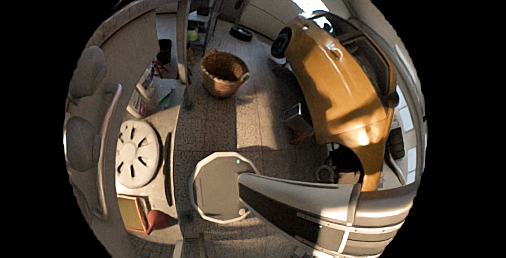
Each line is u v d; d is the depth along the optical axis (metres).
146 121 0.378
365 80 0.379
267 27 2.027
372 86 0.333
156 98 0.429
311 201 0.157
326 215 0.113
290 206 0.201
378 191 0.057
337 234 0.074
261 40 2.099
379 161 0.294
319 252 0.080
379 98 0.295
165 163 0.372
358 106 0.474
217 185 0.529
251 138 1.007
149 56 0.112
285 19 1.663
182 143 0.711
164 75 0.758
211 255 0.458
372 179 0.310
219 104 0.958
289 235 0.173
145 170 0.306
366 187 0.334
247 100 1.130
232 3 1.258
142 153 0.319
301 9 1.193
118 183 0.210
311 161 1.388
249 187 0.425
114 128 0.068
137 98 0.288
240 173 0.593
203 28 0.982
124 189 0.222
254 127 1.062
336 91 0.652
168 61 0.782
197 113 0.835
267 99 1.293
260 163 0.971
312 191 0.175
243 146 0.944
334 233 0.080
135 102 0.276
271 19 1.736
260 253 0.624
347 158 0.734
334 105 0.687
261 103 1.217
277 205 0.246
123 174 0.233
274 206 0.257
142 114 0.350
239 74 0.979
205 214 0.439
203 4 0.676
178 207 0.541
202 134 0.807
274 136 1.153
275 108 1.311
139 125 0.339
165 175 0.355
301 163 1.255
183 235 0.310
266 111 1.213
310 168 1.333
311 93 0.944
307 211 0.155
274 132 1.171
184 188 0.617
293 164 1.176
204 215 0.435
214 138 0.845
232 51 1.334
